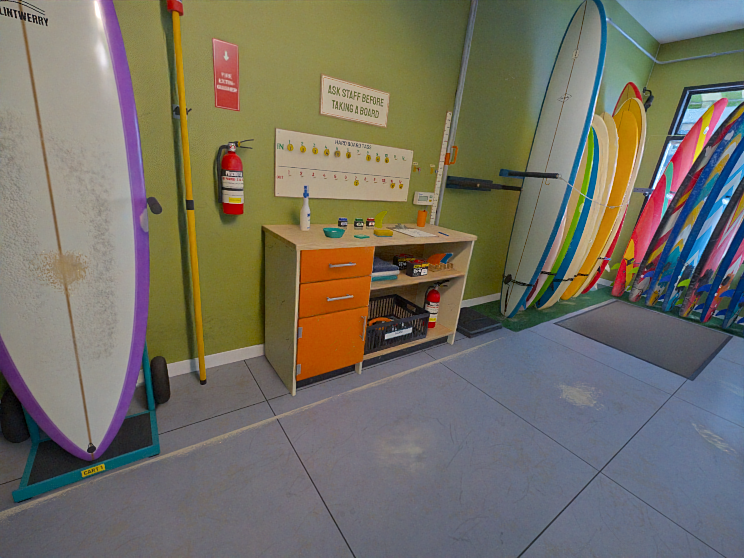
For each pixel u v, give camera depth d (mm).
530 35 2770
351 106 2056
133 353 1366
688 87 3965
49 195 1117
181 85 1463
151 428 1544
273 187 1947
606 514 1373
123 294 1301
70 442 1286
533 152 3110
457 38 2360
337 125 2052
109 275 1259
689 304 3729
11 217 1078
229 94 1670
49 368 1208
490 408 1949
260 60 1705
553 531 1283
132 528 1147
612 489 1493
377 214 2445
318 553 1130
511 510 1349
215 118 1672
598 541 1263
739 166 3437
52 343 1198
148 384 1589
